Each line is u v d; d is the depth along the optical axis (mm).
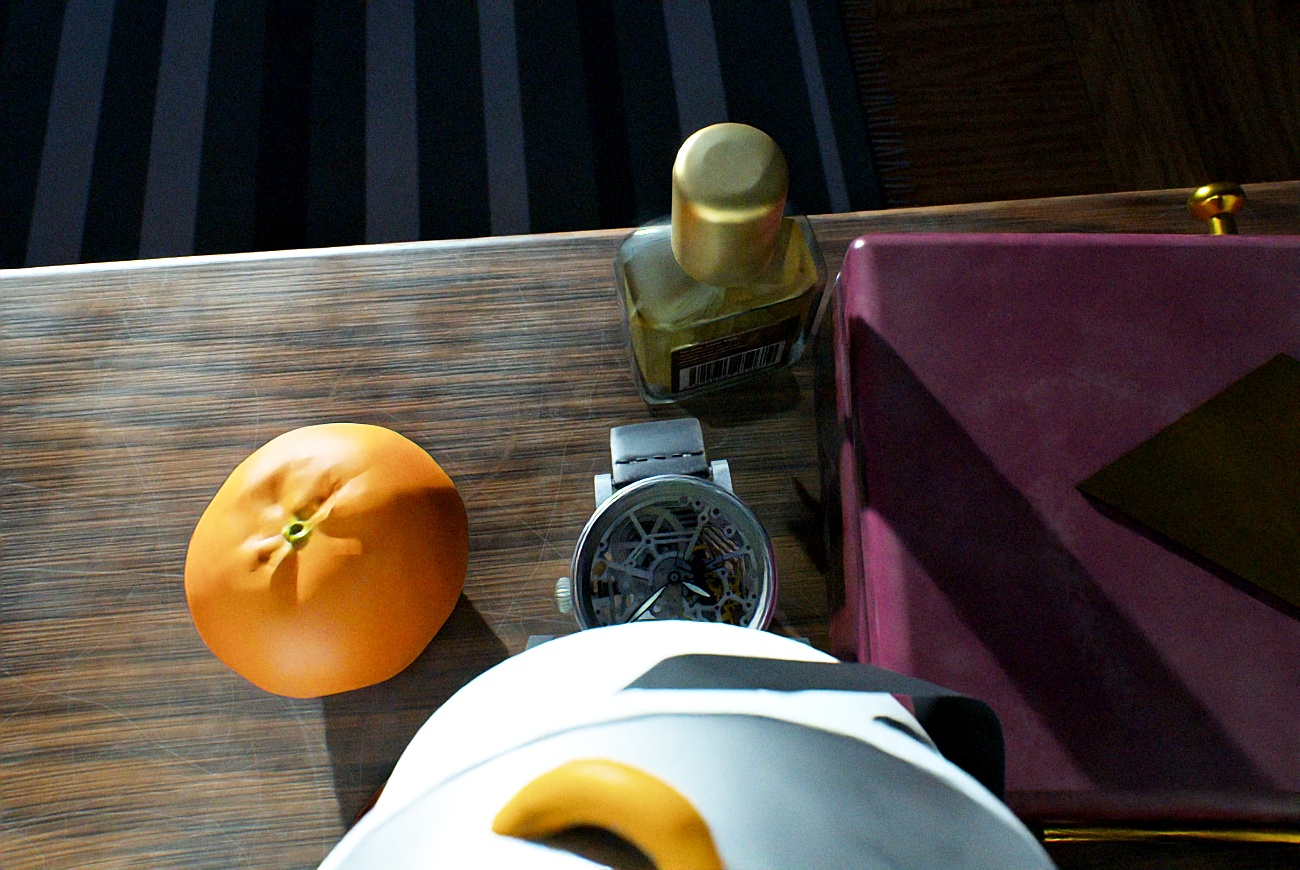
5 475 268
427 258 297
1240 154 1217
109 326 286
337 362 283
